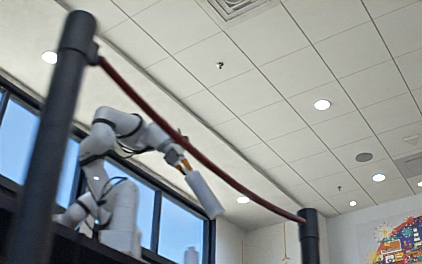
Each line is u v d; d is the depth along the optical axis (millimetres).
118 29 4542
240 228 8101
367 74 4942
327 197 7212
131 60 4893
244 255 7956
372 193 7084
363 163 6388
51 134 789
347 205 7424
